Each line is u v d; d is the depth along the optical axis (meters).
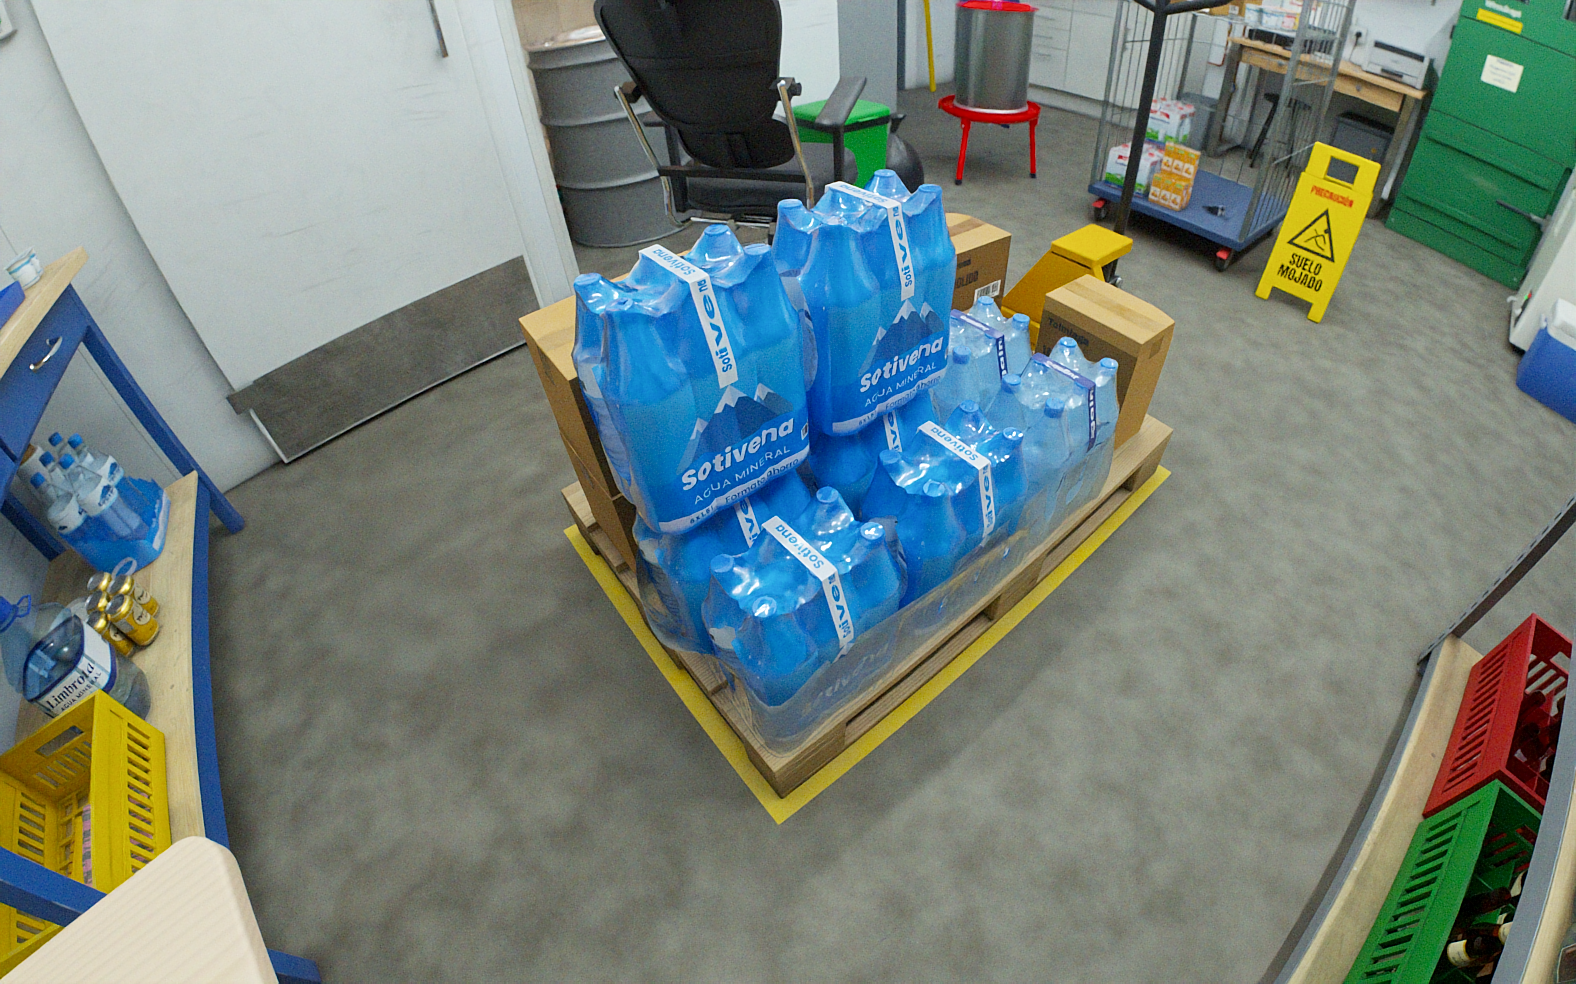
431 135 1.535
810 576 0.795
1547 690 0.944
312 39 1.197
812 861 0.953
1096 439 1.100
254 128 1.221
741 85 1.447
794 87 1.402
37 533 1.119
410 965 0.819
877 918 0.882
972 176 3.046
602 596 1.353
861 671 0.970
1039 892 0.886
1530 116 1.829
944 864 0.934
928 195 0.832
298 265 1.480
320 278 1.540
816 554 0.810
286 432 1.684
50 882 0.407
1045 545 1.202
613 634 1.284
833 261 0.784
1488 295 2.214
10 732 0.831
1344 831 0.863
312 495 1.643
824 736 0.973
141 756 0.804
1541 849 0.371
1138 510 1.433
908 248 0.829
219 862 0.335
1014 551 1.197
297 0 1.119
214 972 0.280
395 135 1.472
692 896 0.919
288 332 1.551
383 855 0.950
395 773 1.065
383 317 1.724
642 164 2.419
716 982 0.823
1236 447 1.563
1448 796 0.724
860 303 0.816
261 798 1.008
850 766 1.065
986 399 1.184
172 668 0.949
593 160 2.364
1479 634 1.077
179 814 0.749
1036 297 1.617
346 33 1.242
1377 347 1.891
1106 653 1.180
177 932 0.293
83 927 0.278
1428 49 2.376
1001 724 1.099
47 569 1.193
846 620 0.834
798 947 0.857
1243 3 1.886
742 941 0.867
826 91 2.483
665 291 0.751
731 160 1.684
